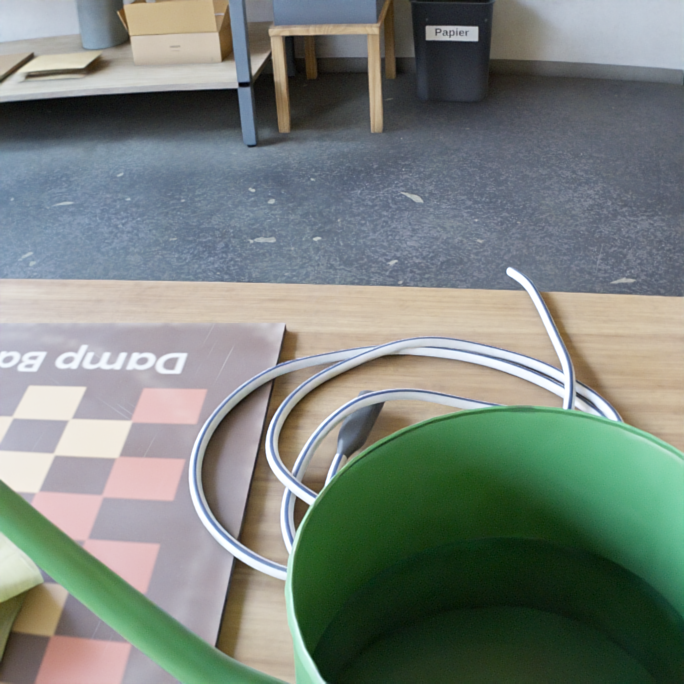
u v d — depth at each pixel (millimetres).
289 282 1993
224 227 2230
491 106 2864
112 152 2704
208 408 402
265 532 344
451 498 242
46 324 466
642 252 2038
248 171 2509
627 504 228
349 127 2751
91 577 228
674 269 1969
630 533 233
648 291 1896
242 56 2475
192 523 343
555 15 2980
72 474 368
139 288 501
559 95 2945
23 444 385
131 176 2536
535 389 408
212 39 2653
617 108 2836
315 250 2107
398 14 3061
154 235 2217
